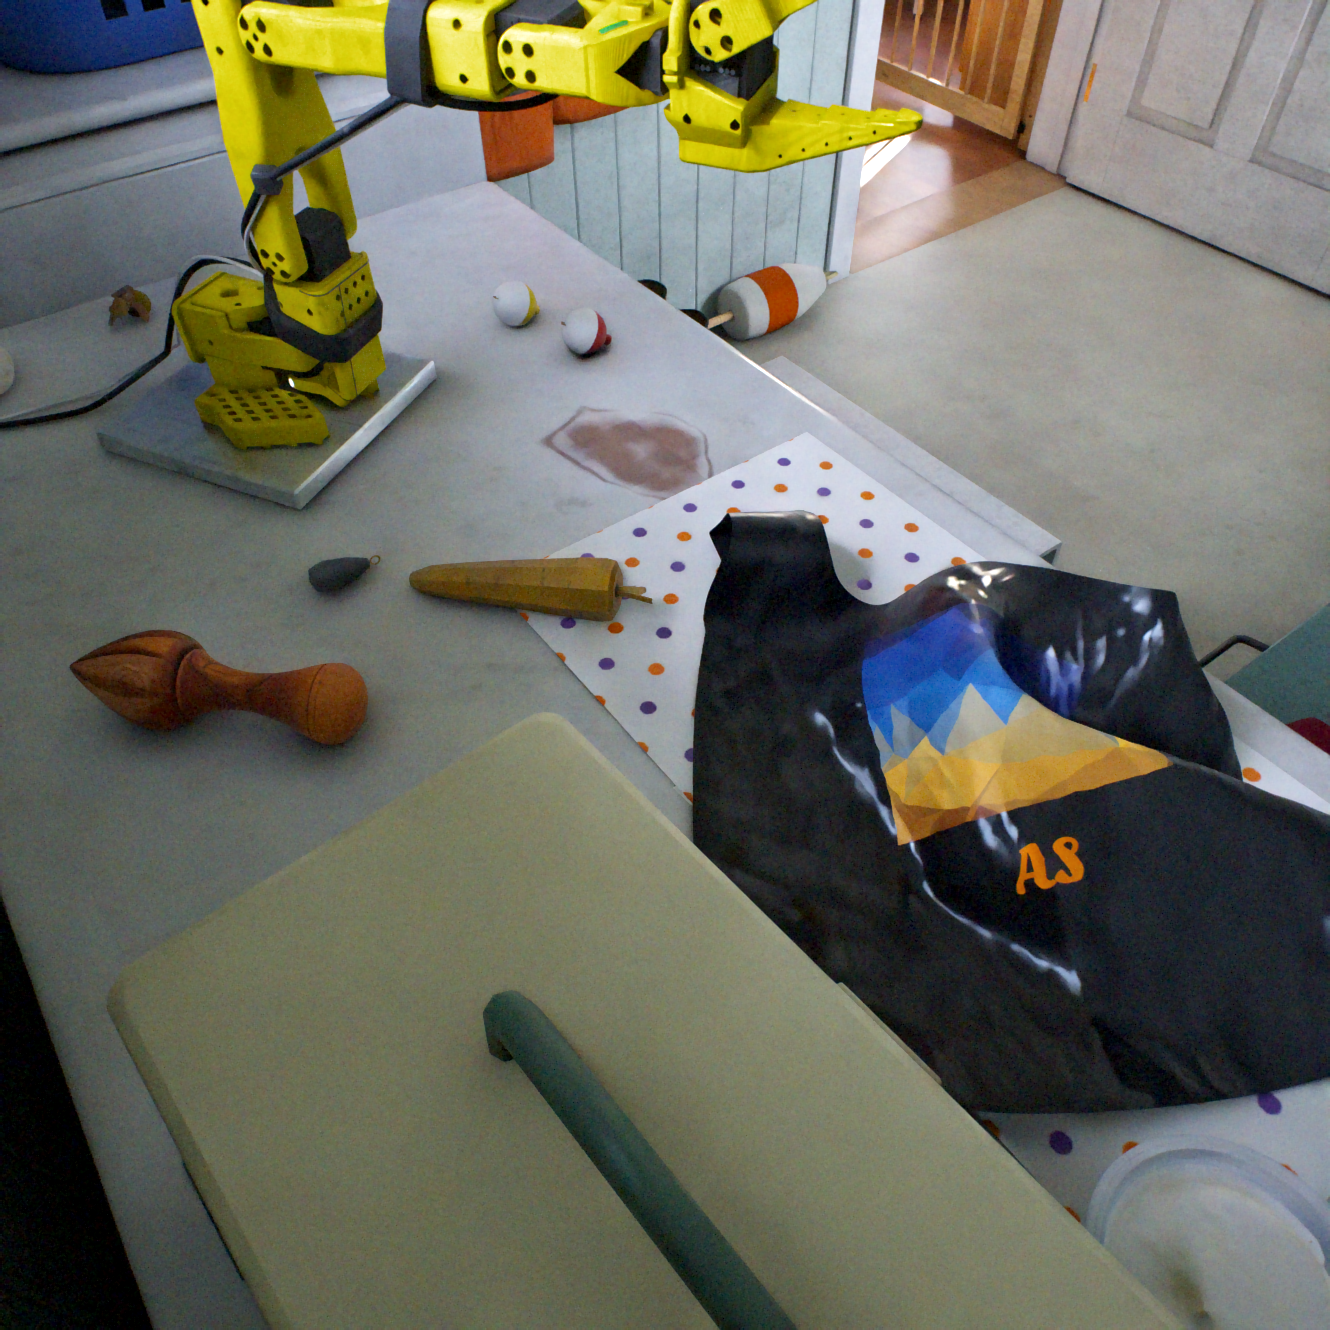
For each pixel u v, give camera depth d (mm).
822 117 424
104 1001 429
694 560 600
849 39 2112
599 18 429
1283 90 2308
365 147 976
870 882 456
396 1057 277
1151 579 1809
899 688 485
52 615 579
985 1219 249
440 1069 275
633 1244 247
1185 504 1941
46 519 634
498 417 698
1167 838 427
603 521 626
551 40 425
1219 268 2522
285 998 288
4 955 786
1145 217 2702
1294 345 2293
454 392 718
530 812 328
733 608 541
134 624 573
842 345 2316
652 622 568
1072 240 2625
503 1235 248
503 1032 248
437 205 908
